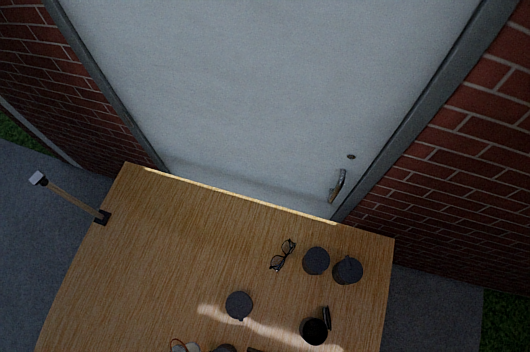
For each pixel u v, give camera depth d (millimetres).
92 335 942
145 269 1056
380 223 1264
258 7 514
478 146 643
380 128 710
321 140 836
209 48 645
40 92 1130
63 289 1013
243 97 768
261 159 1065
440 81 513
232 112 848
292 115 773
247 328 966
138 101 958
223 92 775
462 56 452
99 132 1329
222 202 1181
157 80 817
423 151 731
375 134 737
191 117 947
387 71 552
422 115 606
